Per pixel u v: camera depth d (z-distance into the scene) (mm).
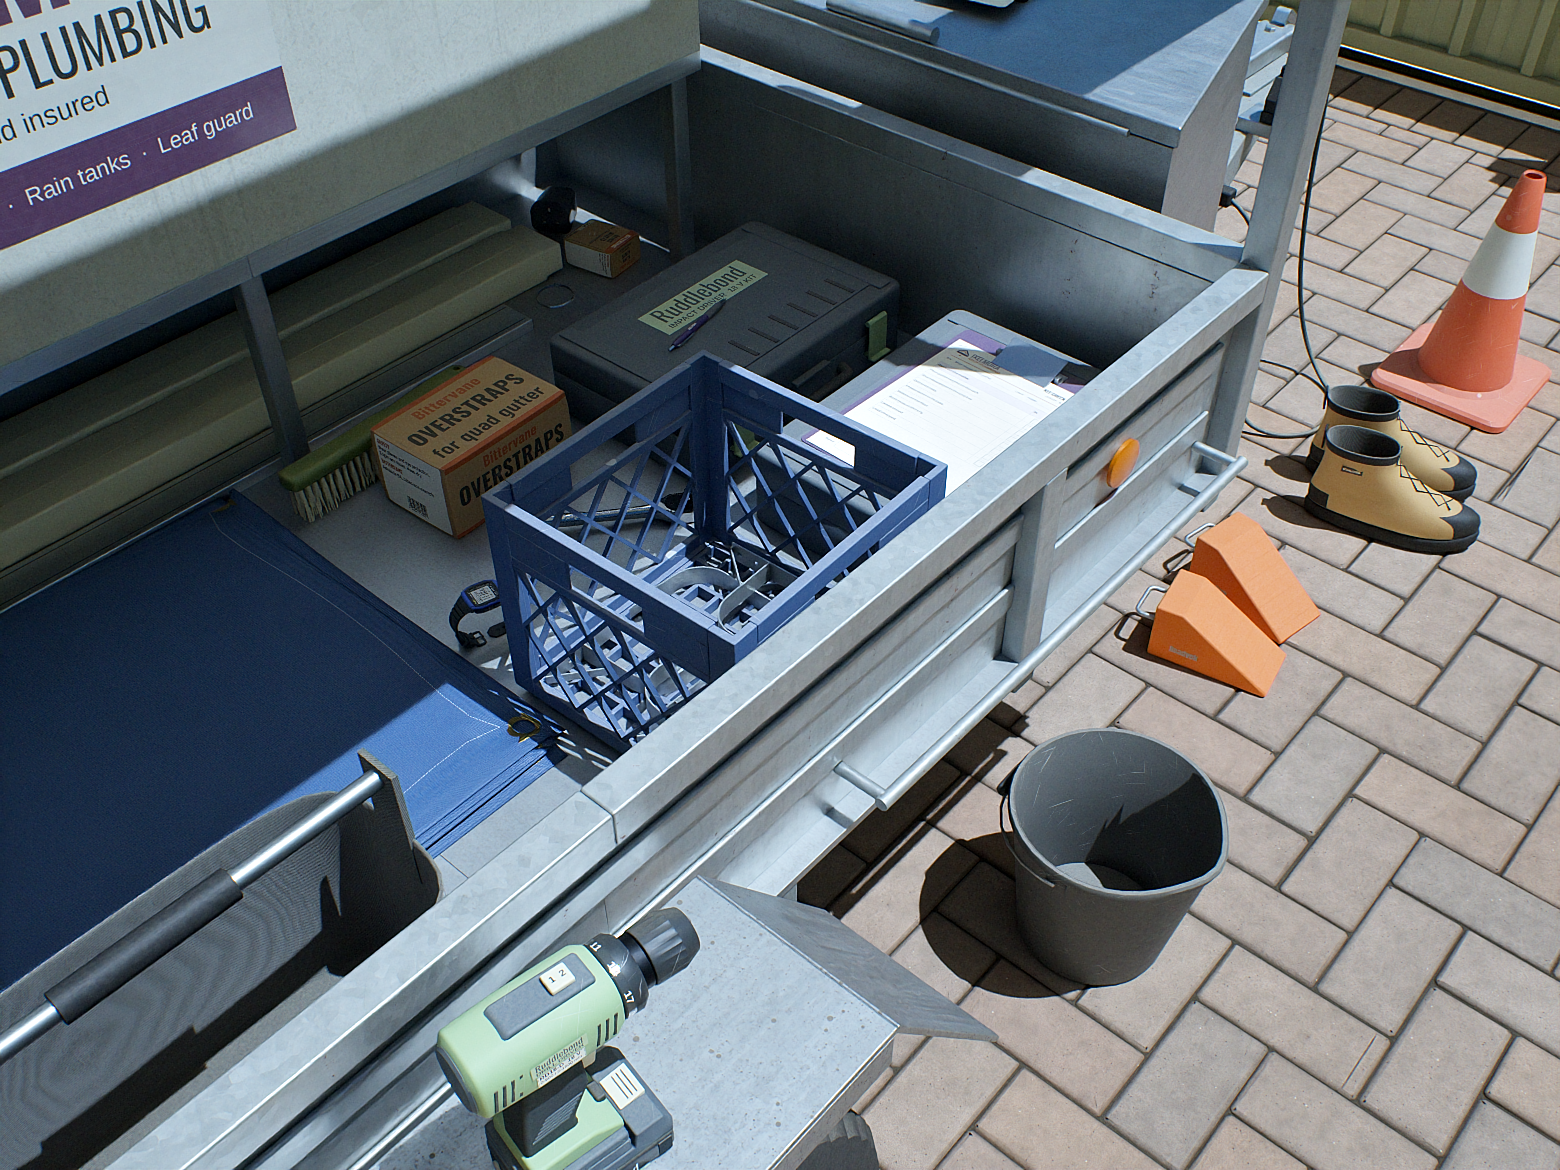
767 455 1777
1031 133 1941
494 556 1508
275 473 1935
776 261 2099
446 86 1799
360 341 2071
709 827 1335
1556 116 3897
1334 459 2593
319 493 1870
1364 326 3154
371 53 1698
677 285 2054
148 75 1511
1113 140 1863
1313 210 3517
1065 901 1853
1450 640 2462
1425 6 3896
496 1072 923
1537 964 2009
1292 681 2396
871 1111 1858
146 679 1645
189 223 1621
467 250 2251
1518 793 2225
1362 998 1973
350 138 1729
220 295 2133
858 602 1313
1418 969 2005
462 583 1778
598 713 1623
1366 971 2003
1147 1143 1826
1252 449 2843
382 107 1743
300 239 1739
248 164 1643
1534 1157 1810
